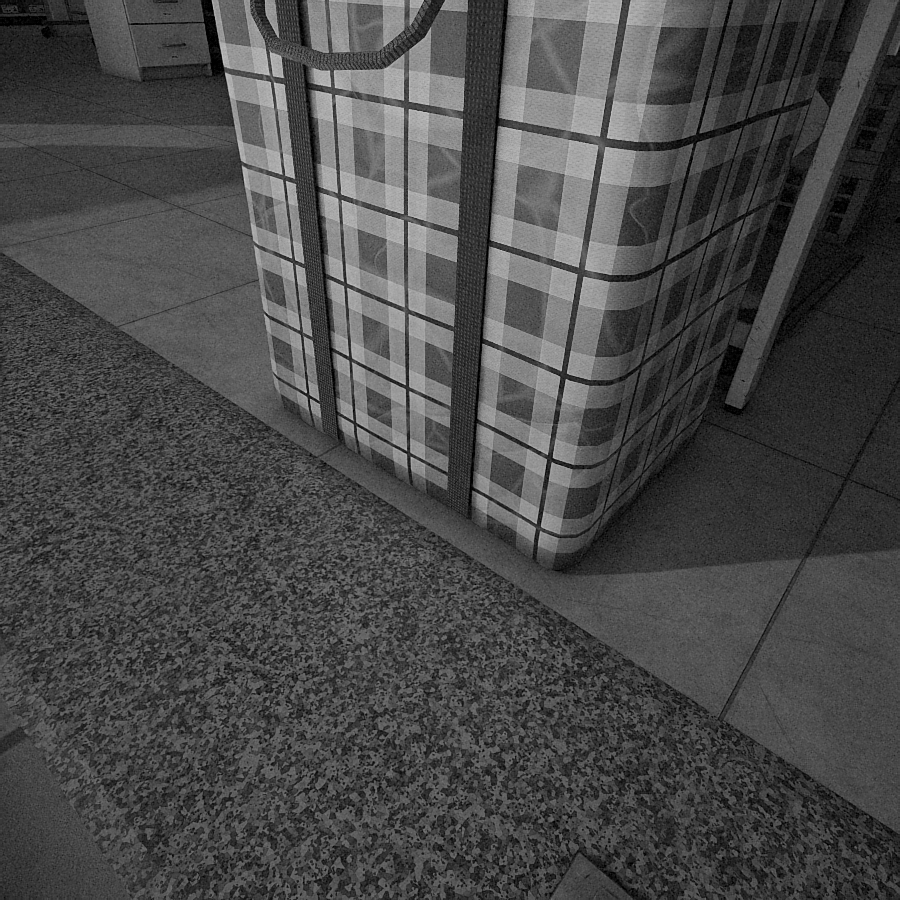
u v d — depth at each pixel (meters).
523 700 0.452
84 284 1.019
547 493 0.498
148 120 2.096
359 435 0.641
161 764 0.408
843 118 0.569
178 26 2.770
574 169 0.361
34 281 1.015
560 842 0.379
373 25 0.408
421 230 0.458
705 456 0.701
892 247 1.297
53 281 1.024
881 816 0.401
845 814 0.399
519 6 0.341
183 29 2.790
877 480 0.676
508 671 0.471
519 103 0.365
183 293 1.003
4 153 1.682
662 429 0.577
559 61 0.339
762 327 0.699
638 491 0.611
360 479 0.650
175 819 0.382
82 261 1.096
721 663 0.487
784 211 1.450
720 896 0.359
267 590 0.525
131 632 0.487
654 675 0.477
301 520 0.593
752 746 0.433
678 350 0.509
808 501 0.645
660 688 0.466
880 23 0.525
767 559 0.578
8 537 0.563
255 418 0.730
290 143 0.515
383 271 0.505
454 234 0.441
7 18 4.814
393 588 0.531
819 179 0.602
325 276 0.561
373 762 0.413
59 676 0.456
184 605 0.510
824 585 0.555
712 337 0.579
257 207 0.585
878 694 0.470
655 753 0.424
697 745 0.430
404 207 0.459
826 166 0.594
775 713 0.455
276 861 0.366
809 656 0.495
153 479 0.633
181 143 1.842
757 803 0.400
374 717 0.438
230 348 0.864
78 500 0.605
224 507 0.603
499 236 0.417
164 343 0.869
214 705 0.442
